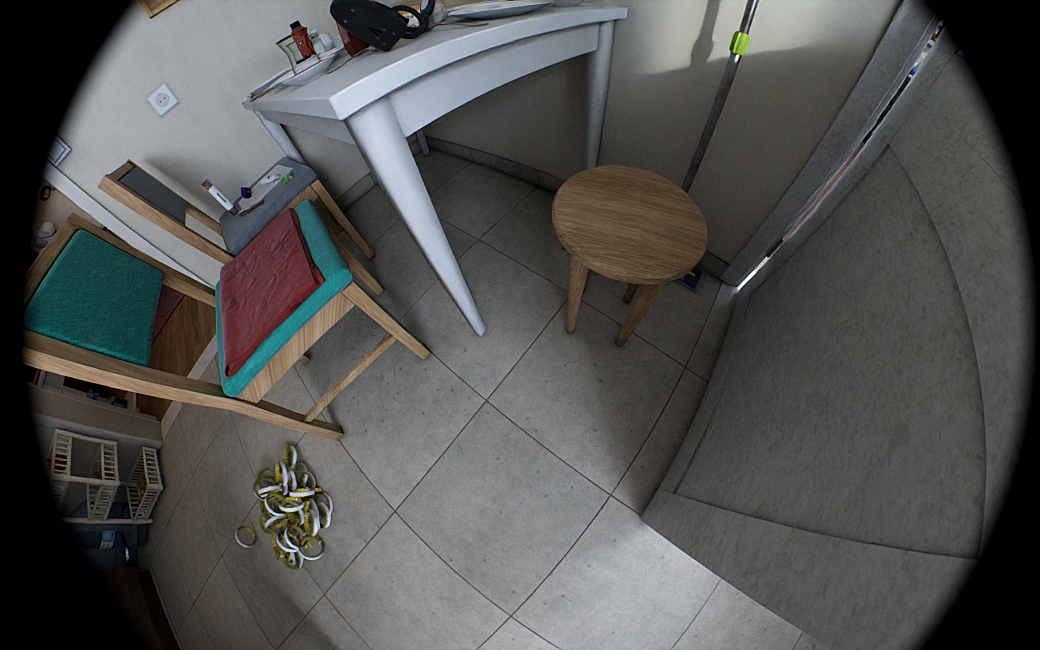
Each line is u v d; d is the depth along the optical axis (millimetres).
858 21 154
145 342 238
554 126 889
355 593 540
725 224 751
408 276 1025
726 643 400
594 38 467
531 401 786
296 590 523
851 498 153
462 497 678
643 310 602
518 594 549
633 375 794
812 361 335
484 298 950
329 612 501
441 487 692
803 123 383
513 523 640
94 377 132
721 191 680
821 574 128
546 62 425
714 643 408
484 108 999
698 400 739
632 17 441
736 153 563
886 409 160
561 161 1012
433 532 635
